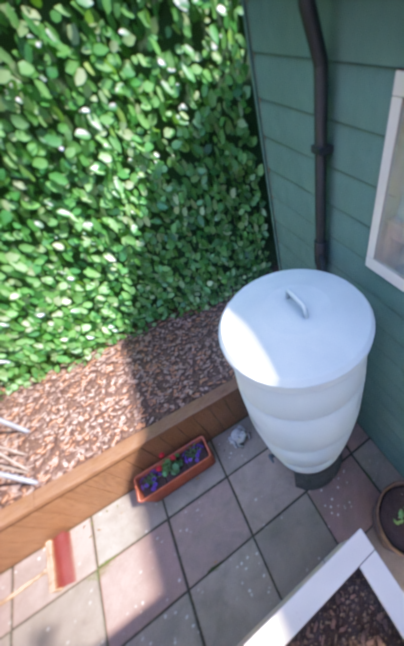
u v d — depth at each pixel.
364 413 1.743
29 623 1.311
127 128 1.218
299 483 1.601
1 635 1.287
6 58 0.878
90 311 1.648
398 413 1.363
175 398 1.638
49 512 1.361
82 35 0.964
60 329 1.500
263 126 1.172
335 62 0.742
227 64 1.216
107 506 1.630
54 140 1.063
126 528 1.556
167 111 1.211
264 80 1.022
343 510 1.607
